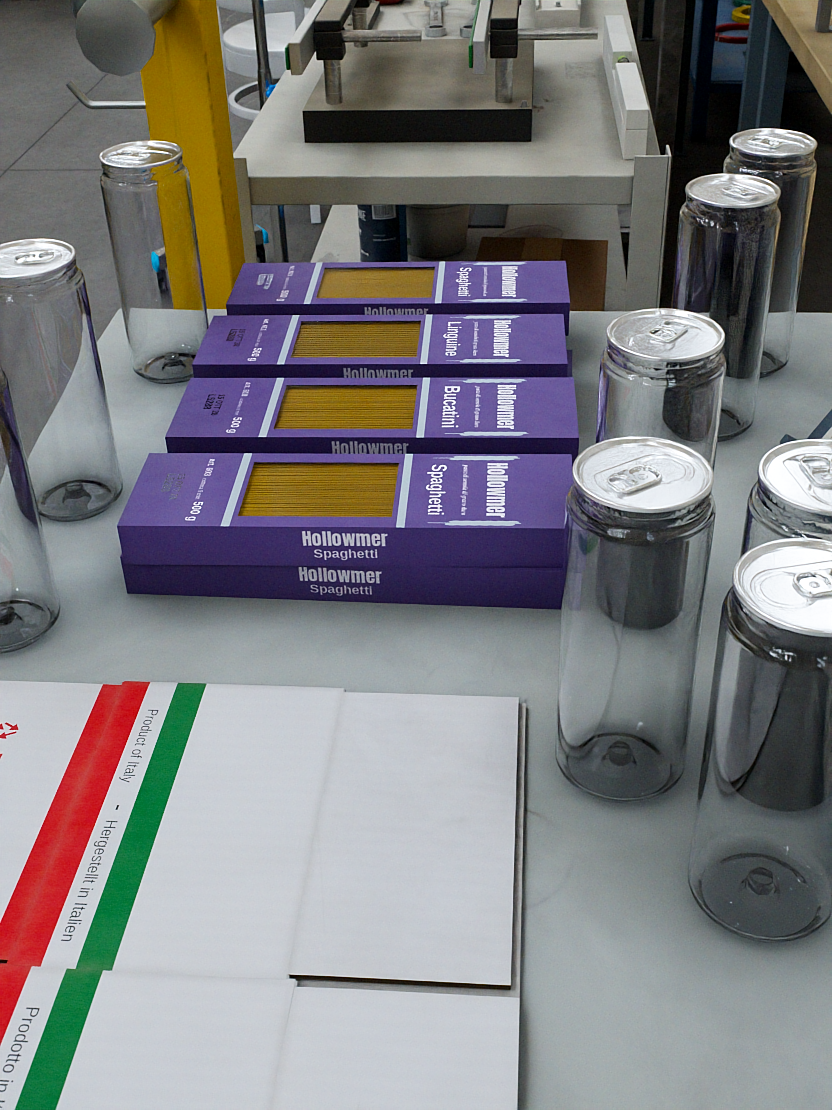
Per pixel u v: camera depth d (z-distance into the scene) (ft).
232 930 1.888
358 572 2.533
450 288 3.381
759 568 1.653
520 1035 1.757
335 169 4.259
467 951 1.844
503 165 4.238
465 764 2.155
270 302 3.344
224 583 2.583
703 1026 1.759
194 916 1.911
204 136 3.721
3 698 2.331
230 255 3.932
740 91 13.415
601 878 1.977
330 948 1.856
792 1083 1.685
